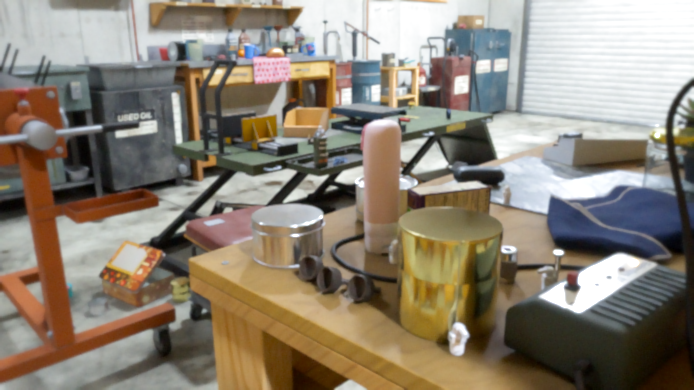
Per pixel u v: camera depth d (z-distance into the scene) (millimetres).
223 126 2870
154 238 2928
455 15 7344
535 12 7394
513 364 403
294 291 517
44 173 1628
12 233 3279
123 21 4274
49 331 1777
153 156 4033
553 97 7443
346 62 5611
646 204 696
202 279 580
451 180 891
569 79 7256
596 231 639
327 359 461
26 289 2164
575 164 968
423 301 428
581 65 7111
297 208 608
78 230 3322
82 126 4021
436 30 7113
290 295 509
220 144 2699
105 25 4185
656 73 6542
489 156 4367
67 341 1774
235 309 546
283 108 5166
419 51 6947
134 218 3529
